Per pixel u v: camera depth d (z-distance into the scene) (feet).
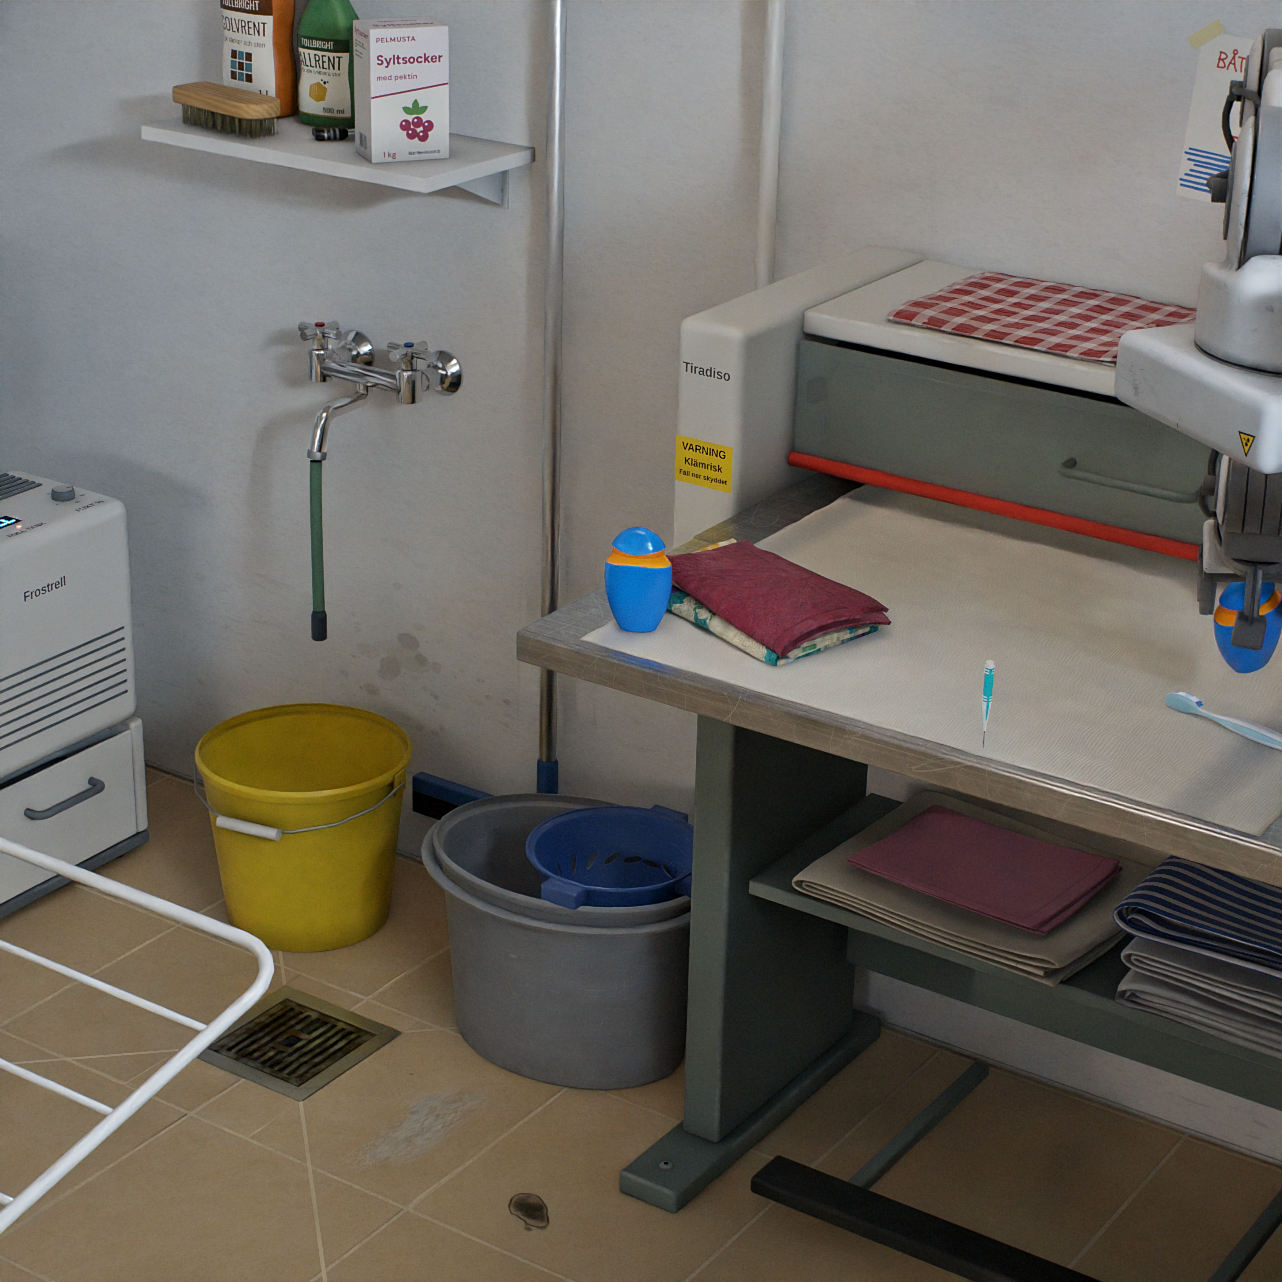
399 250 11.438
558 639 8.040
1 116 12.560
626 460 11.100
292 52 11.218
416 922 11.985
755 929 10.060
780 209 10.292
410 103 10.486
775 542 8.810
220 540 12.621
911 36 9.743
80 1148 4.854
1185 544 8.517
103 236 12.426
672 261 10.654
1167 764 7.307
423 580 11.963
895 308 9.086
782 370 9.113
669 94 10.414
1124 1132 10.550
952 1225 9.434
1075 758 7.329
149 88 11.967
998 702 7.660
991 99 9.641
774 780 9.899
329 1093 10.676
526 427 11.348
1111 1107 10.715
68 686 11.825
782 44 9.863
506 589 11.699
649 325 10.816
